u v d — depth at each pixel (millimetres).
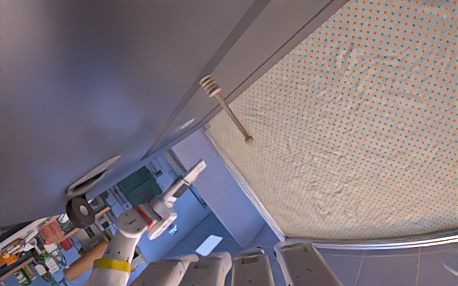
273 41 309
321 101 604
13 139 83
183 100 285
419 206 432
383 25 366
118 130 209
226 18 138
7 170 100
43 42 56
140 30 92
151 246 4431
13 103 66
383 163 509
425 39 296
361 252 1432
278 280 1862
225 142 1100
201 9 108
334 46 494
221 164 3428
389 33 364
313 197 804
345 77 510
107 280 300
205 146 3432
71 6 53
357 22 415
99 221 1383
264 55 374
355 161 590
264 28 216
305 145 727
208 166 3287
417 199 435
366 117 507
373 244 593
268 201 1063
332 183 699
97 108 132
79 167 225
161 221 502
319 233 867
